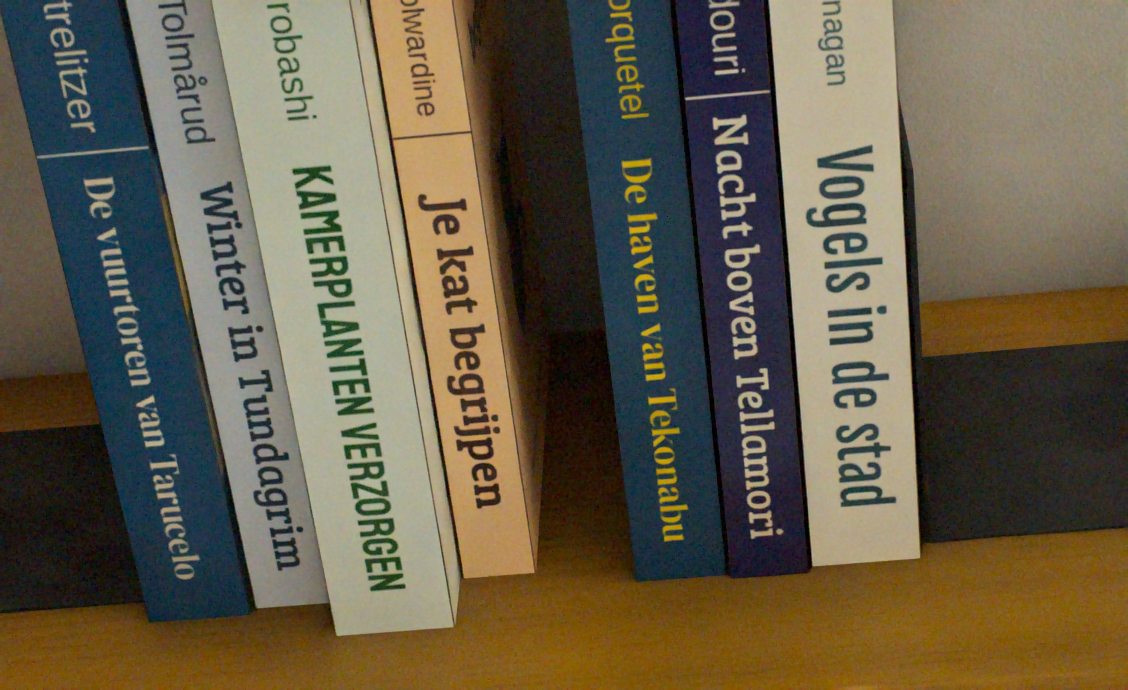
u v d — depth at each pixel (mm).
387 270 658
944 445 766
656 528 716
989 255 834
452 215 676
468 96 661
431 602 712
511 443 712
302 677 705
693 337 684
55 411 844
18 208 834
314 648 716
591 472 777
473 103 672
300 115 636
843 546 719
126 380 693
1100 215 825
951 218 827
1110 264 834
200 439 702
